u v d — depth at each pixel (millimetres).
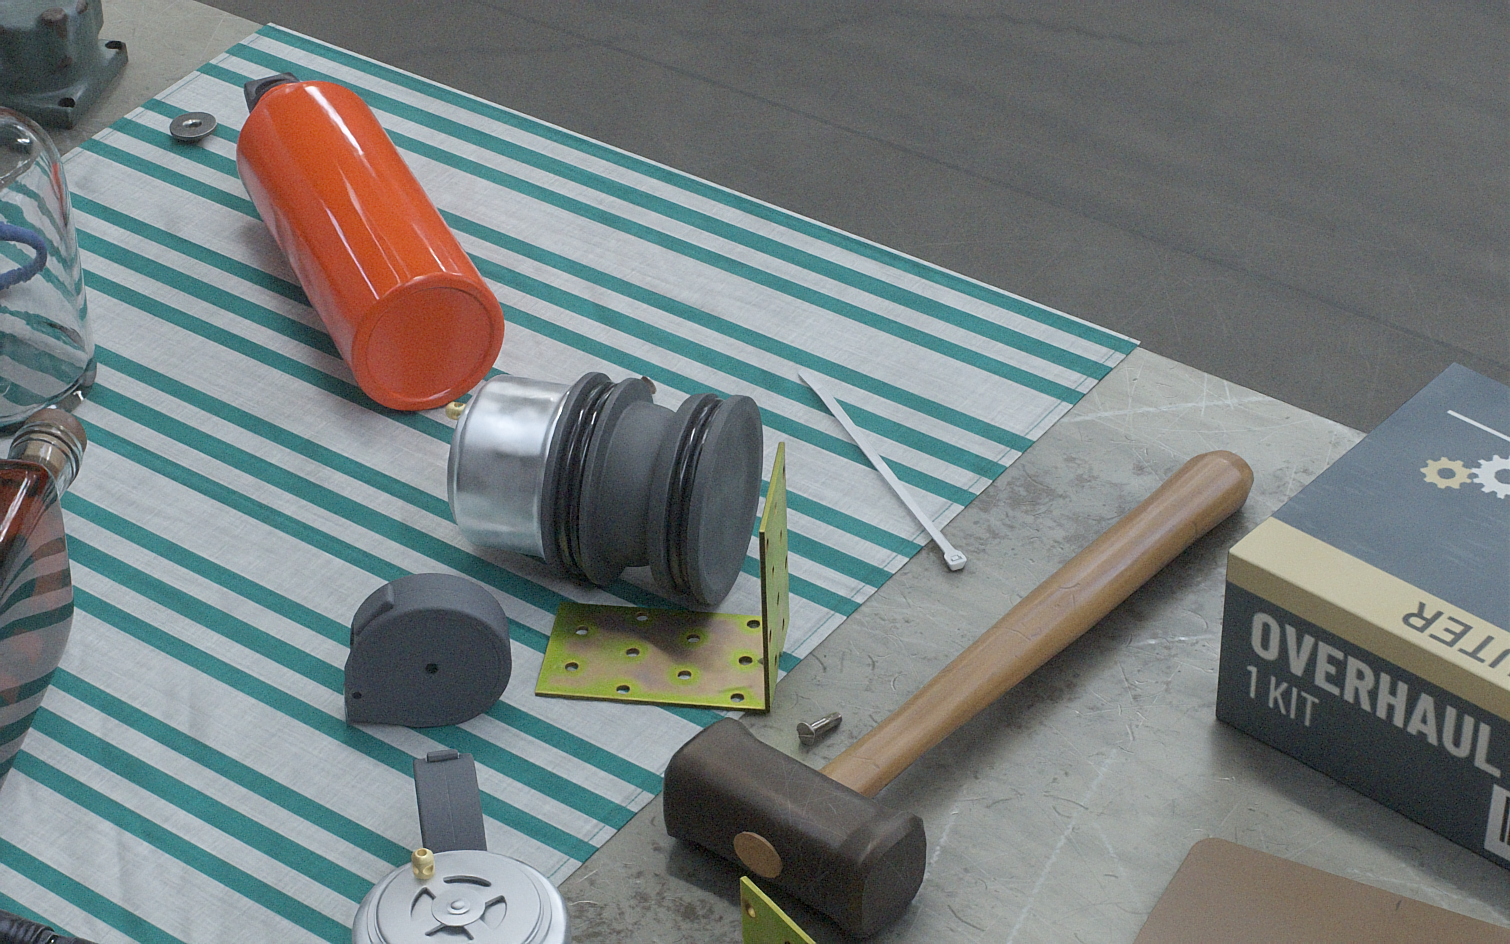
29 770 1425
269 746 1435
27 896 1366
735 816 1344
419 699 1432
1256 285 3121
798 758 1423
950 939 1338
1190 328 3070
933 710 1401
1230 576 1387
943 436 1592
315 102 1697
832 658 1473
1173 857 1371
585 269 1708
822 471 1574
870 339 1654
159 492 1574
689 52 3469
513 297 1690
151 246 1736
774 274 1700
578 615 1493
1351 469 1420
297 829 1395
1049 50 3456
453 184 1772
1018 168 3284
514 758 1426
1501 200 3225
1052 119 3352
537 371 1641
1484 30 3477
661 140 3338
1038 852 1375
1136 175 3270
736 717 1443
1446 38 3464
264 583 1520
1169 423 1598
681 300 1684
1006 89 3398
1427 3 3521
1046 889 1359
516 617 1498
